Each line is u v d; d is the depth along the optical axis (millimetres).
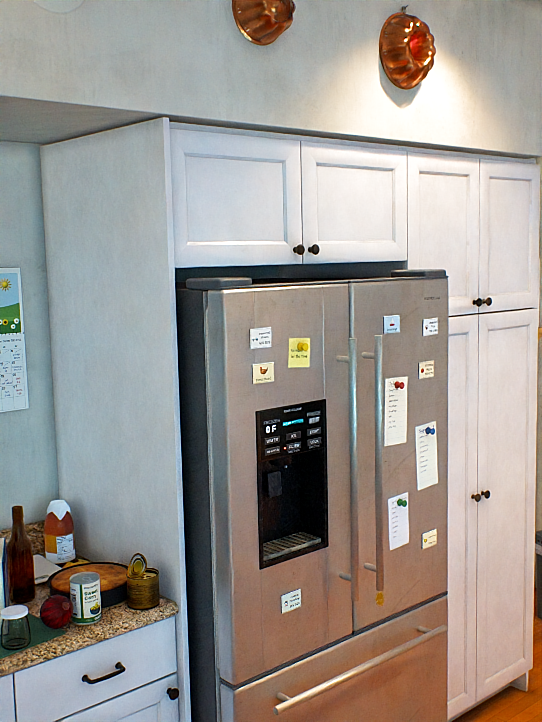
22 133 2389
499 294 3195
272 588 2270
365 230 2687
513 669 3458
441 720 2828
